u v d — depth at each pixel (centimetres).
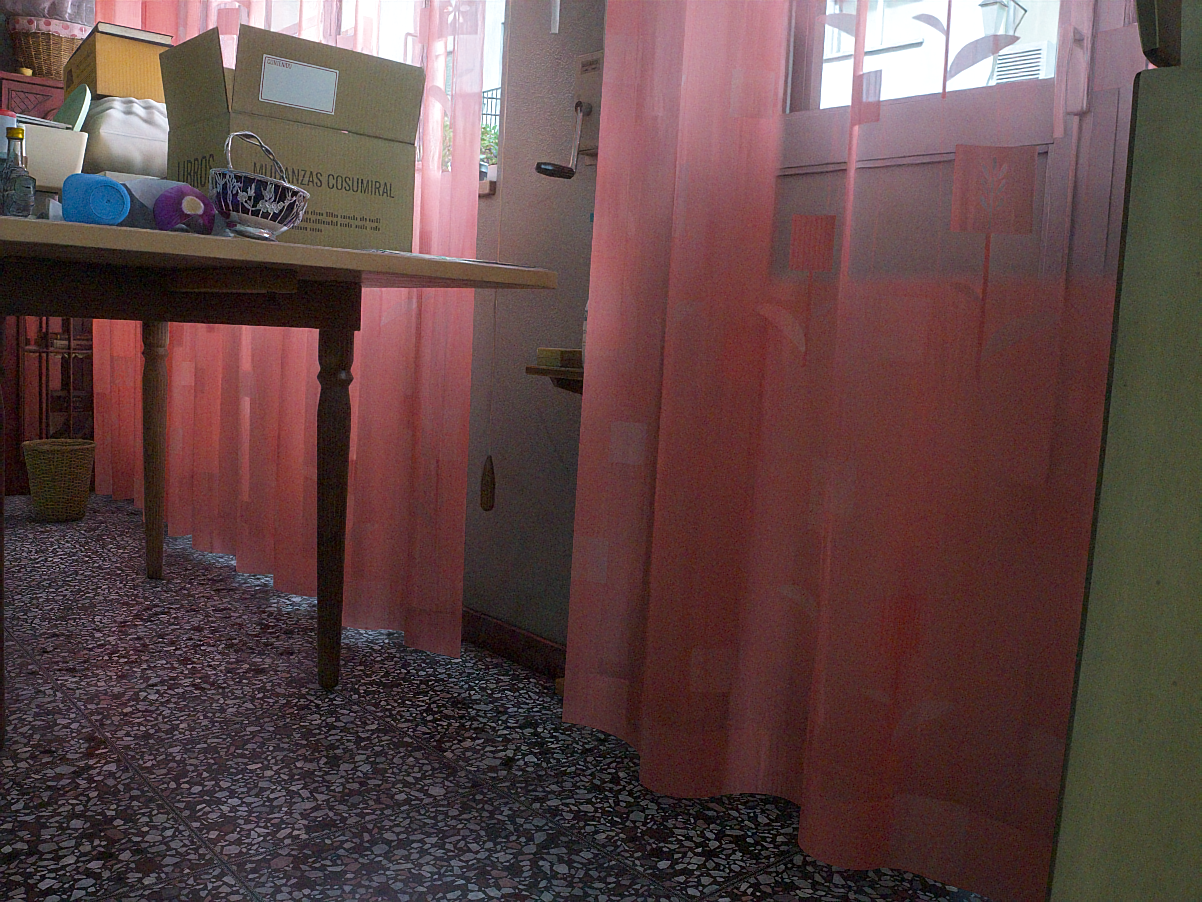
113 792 138.6
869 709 120.2
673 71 152.3
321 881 120.0
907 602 119.4
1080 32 119.4
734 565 139.4
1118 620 16.3
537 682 195.0
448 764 155.6
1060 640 112.6
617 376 159.1
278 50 157.6
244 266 132.7
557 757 160.6
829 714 122.6
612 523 161.3
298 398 229.0
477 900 118.2
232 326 267.3
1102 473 16.4
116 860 121.1
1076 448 110.9
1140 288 15.9
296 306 170.5
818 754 124.0
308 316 172.2
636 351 157.9
